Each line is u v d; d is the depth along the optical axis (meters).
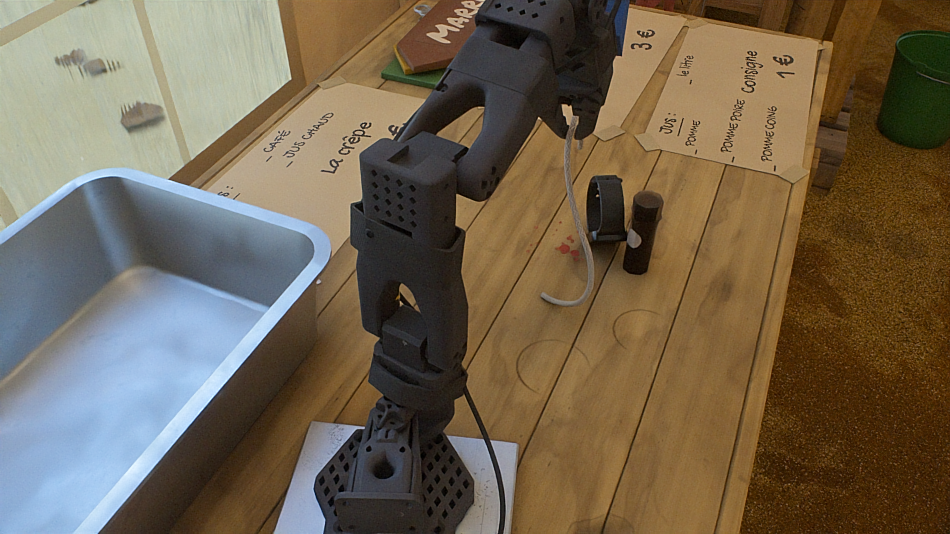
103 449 0.568
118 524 0.452
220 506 0.535
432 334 0.443
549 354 0.639
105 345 0.644
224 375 0.495
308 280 0.560
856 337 1.665
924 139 2.174
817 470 1.420
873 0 1.802
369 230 0.418
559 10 0.426
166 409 0.595
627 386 0.614
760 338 0.654
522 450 0.570
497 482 0.484
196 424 0.498
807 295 1.761
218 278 0.681
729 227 0.762
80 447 0.569
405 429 0.491
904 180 2.092
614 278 0.707
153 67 0.897
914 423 1.497
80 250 0.660
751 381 0.619
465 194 0.404
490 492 0.527
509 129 0.405
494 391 0.611
